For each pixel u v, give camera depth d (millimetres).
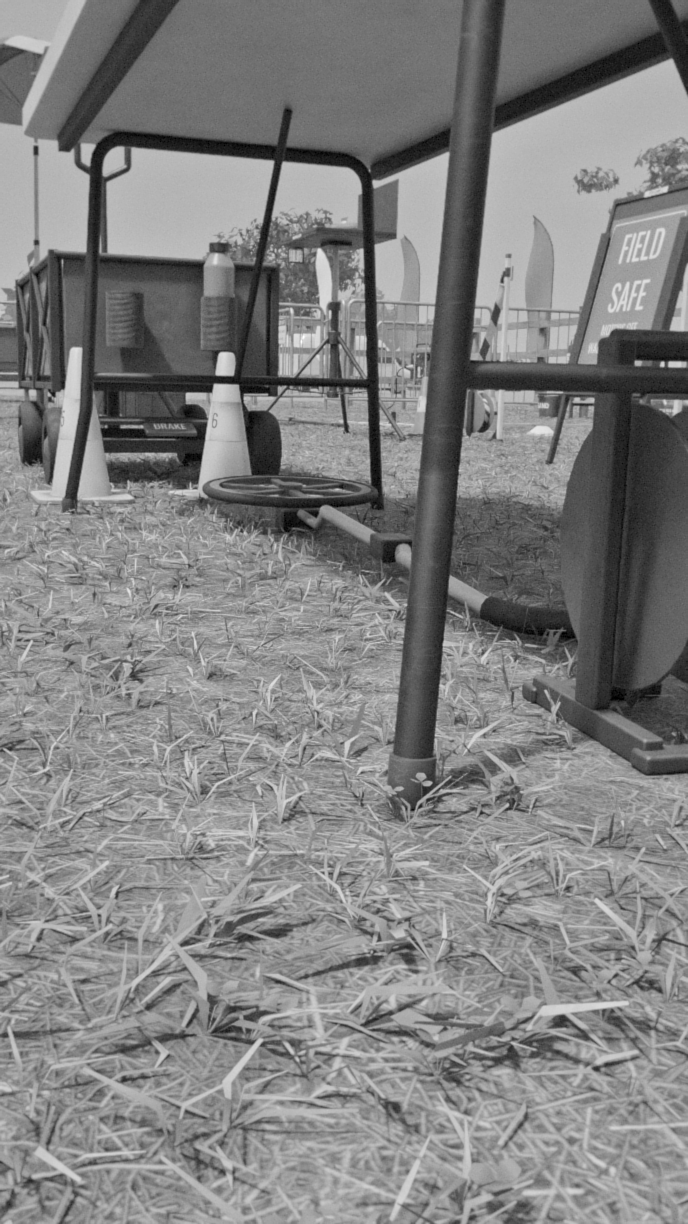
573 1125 399
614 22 1396
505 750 814
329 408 13447
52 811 629
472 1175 349
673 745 788
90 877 548
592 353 3833
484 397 5940
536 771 771
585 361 3863
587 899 577
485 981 495
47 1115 398
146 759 765
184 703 915
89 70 1667
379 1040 448
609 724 818
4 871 594
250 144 2150
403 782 692
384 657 1087
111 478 2904
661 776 766
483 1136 392
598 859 627
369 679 1004
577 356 3898
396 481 3001
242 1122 396
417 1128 395
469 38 663
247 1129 393
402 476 3351
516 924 542
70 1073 422
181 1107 404
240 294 2732
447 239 683
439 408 697
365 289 2280
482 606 1221
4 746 797
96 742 810
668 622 785
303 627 1207
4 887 575
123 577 1500
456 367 693
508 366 711
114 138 2057
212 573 1548
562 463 4150
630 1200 362
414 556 706
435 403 698
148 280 2653
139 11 1358
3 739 812
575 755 807
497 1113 404
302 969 501
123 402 7054
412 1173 352
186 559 1531
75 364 2394
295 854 624
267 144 2148
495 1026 430
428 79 1672
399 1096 413
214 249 2630
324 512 1816
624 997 459
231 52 1560
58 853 618
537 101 1703
